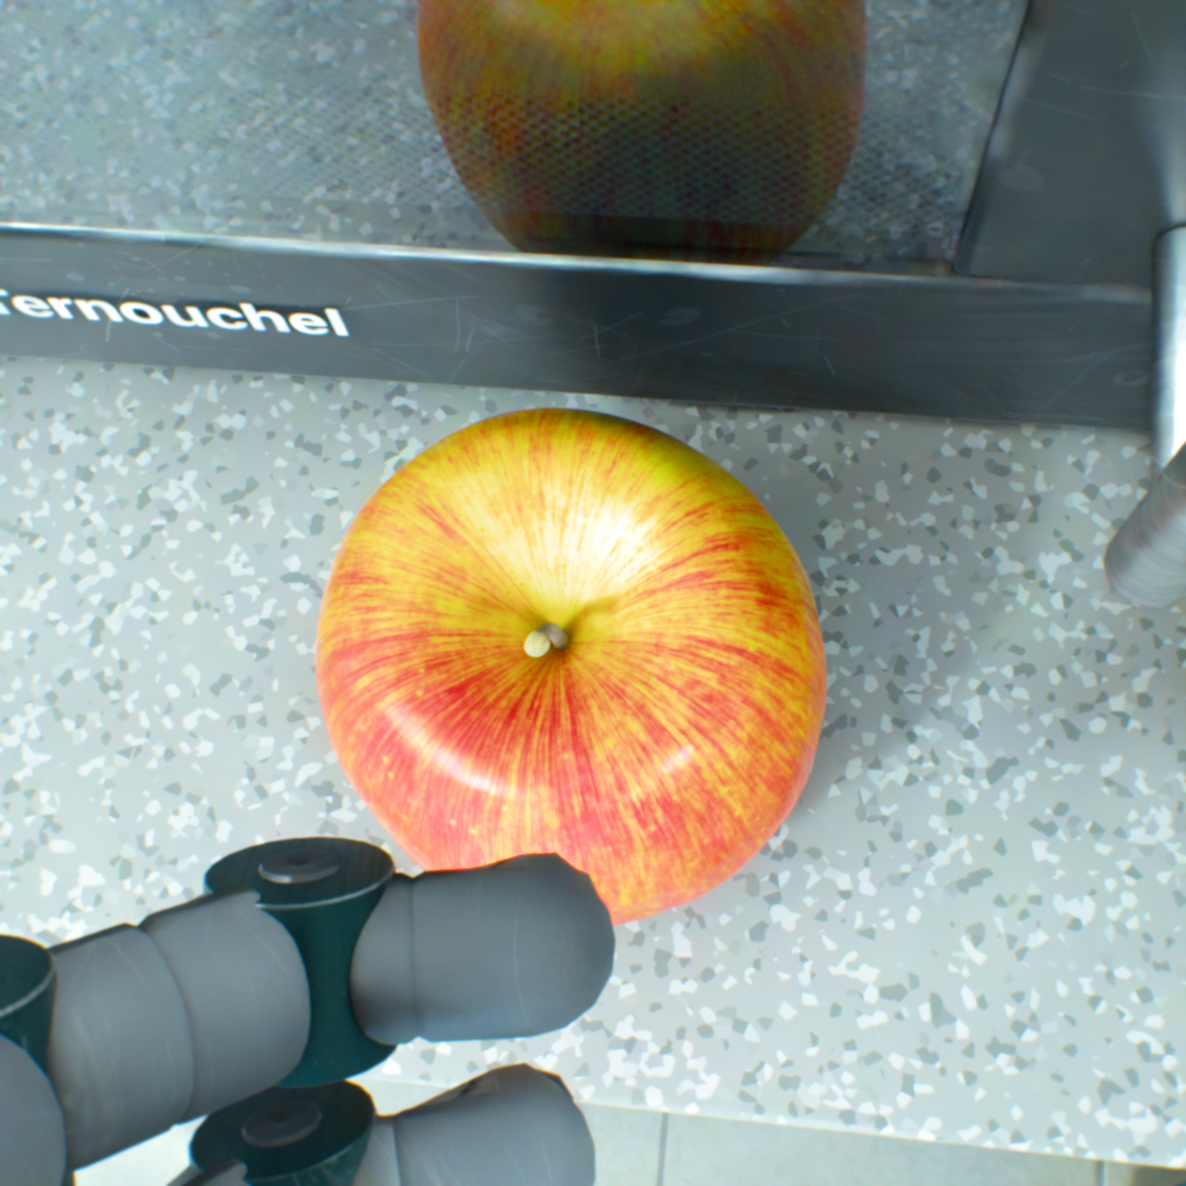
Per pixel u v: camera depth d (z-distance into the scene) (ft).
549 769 0.652
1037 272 0.704
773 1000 0.830
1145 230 0.662
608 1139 3.616
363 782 0.698
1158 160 0.613
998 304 0.735
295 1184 0.371
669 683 0.658
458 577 0.688
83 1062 0.332
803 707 0.699
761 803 0.697
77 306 0.840
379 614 0.679
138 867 0.875
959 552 0.896
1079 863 0.840
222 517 0.934
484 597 0.694
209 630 0.914
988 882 0.841
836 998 0.829
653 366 0.838
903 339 0.779
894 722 0.870
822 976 0.832
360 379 0.896
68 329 0.869
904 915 0.839
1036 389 0.817
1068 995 0.821
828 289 0.738
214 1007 0.354
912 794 0.857
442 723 0.663
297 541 0.926
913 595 0.891
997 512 0.902
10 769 0.897
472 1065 0.831
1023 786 0.855
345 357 0.867
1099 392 0.812
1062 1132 0.801
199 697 0.902
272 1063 0.368
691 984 0.836
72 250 0.779
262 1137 0.384
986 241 0.683
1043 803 0.851
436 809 0.670
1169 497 0.597
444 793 0.664
